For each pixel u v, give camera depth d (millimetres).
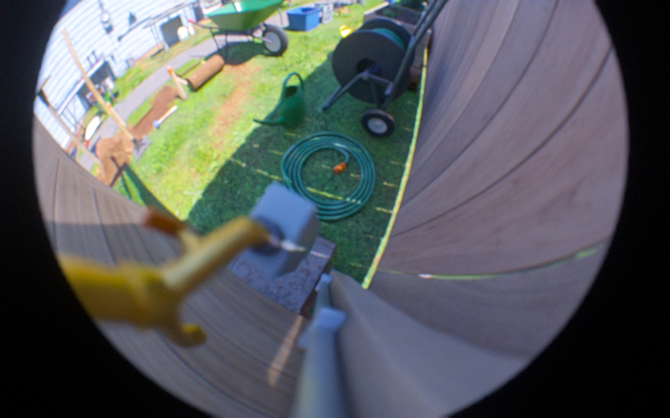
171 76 1041
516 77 187
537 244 73
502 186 177
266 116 1134
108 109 550
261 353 163
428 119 838
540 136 119
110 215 173
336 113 1164
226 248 87
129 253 155
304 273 606
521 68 172
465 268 170
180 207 715
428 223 384
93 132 971
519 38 170
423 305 200
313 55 1660
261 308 379
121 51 1806
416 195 583
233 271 573
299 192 816
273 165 919
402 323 100
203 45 2081
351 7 3237
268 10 1282
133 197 667
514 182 152
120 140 852
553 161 89
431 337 64
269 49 1593
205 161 906
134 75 1790
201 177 842
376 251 675
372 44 728
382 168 931
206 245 80
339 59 871
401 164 945
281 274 159
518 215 122
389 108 1213
